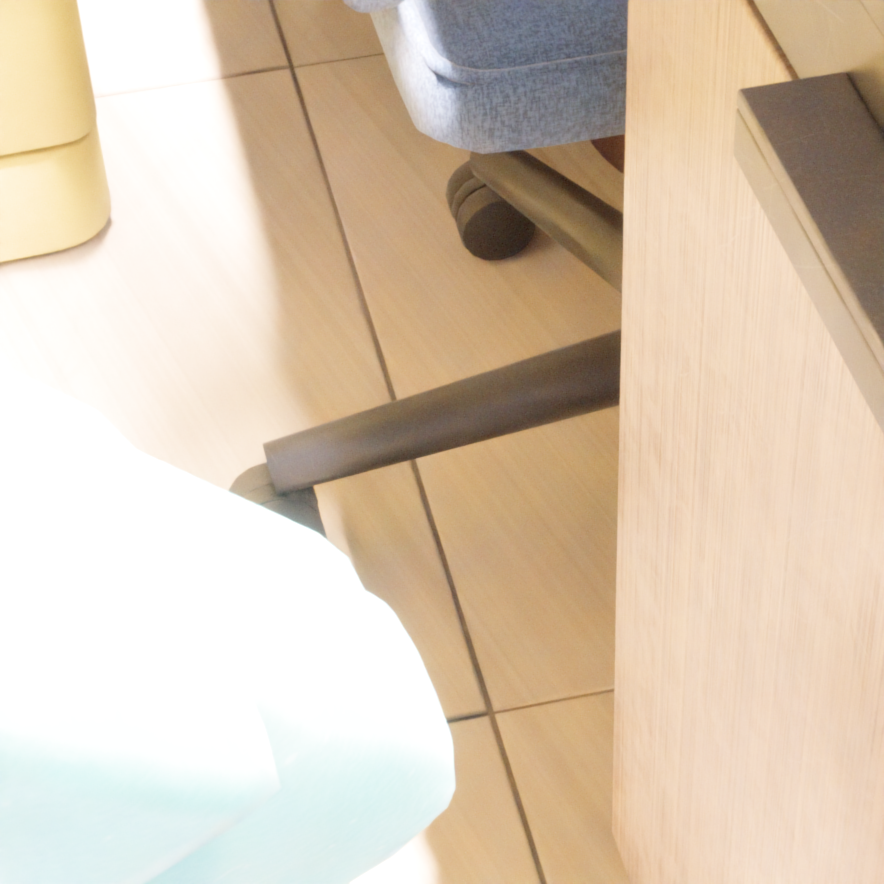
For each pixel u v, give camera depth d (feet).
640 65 2.346
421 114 2.755
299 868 0.299
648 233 2.437
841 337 1.579
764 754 2.344
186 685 0.222
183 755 0.214
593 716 3.905
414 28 2.778
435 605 4.106
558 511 4.271
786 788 2.282
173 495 0.258
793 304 1.968
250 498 4.110
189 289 4.788
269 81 5.335
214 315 4.723
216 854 0.277
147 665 0.216
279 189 5.030
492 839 3.726
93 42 5.481
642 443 2.645
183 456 4.417
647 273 2.474
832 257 1.573
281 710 0.259
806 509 2.039
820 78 1.727
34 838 0.207
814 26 1.787
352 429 4.024
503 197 4.631
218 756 0.221
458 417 4.018
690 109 2.186
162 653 0.221
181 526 0.245
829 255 1.575
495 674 3.986
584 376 4.020
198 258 4.863
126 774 0.206
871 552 1.878
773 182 1.671
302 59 5.404
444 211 4.951
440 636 4.052
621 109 2.740
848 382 1.858
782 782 2.293
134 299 4.771
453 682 3.973
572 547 4.202
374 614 0.294
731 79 2.034
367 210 4.964
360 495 4.320
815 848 2.215
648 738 2.916
